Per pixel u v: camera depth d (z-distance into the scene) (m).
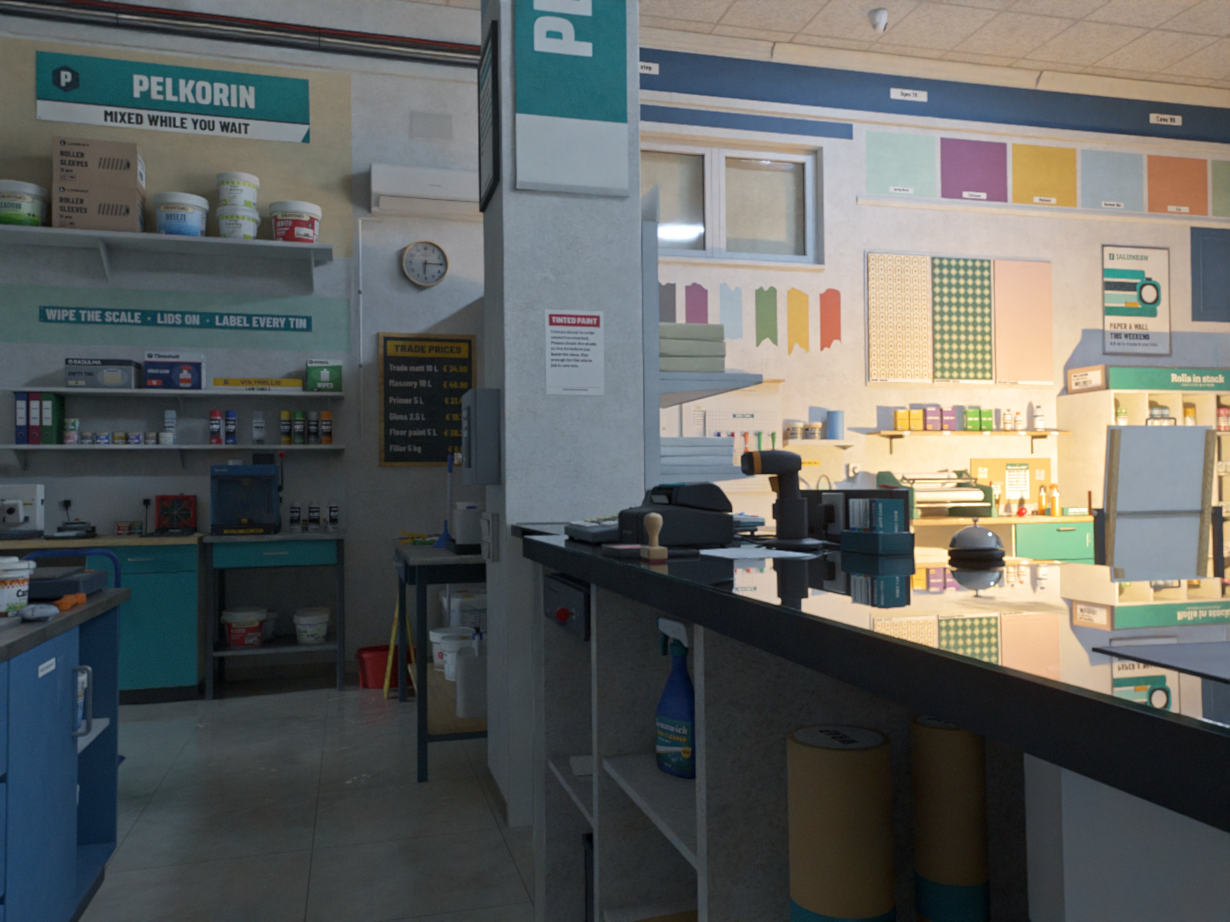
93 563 5.213
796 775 1.163
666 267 6.727
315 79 6.139
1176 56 7.309
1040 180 7.546
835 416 6.890
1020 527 6.755
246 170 6.018
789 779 1.182
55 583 2.605
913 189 7.252
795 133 7.008
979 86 7.420
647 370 3.475
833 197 7.077
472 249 6.374
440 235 6.322
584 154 3.421
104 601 2.651
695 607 1.179
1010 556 6.786
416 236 6.281
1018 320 7.432
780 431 6.773
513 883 2.834
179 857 3.084
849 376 7.080
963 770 1.215
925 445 7.232
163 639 5.294
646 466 3.466
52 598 2.608
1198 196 7.935
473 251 6.376
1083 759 0.559
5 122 5.683
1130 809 0.556
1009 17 6.638
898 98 7.233
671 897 1.859
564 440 3.388
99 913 2.693
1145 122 7.814
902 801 1.345
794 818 1.167
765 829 1.291
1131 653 0.662
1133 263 7.740
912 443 7.204
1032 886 1.111
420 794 3.663
